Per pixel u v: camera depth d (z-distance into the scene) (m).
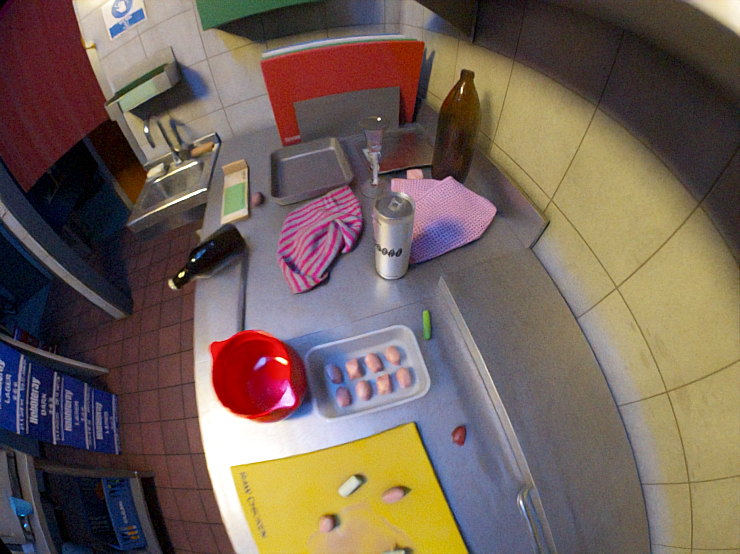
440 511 0.255
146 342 1.251
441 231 0.502
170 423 1.006
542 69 0.301
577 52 0.222
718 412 0.105
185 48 0.468
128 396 1.045
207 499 0.809
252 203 0.585
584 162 0.312
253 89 0.698
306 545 0.224
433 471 0.290
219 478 0.278
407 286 0.459
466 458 0.306
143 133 0.617
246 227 0.543
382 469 0.293
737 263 0.099
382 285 0.461
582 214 0.352
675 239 0.192
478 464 0.300
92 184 2.246
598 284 0.351
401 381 0.353
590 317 0.381
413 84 0.635
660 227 0.213
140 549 0.408
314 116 0.637
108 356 1.165
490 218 0.503
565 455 0.264
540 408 0.309
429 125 0.723
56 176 0.716
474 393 0.359
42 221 0.585
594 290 0.362
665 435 0.197
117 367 1.134
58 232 0.772
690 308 0.178
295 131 0.674
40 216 0.567
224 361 0.316
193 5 0.360
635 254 0.266
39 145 0.375
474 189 0.599
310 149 0.682
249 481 0.273
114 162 1.253
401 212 0.346
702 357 0.154
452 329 0.416
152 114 0.539
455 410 0.347
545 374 0.336
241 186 0.607
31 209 0.490
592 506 0.205
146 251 1.656
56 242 0.705
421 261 0.481
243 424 0.331
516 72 0.358
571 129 0.309
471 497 0.272
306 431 0.332
